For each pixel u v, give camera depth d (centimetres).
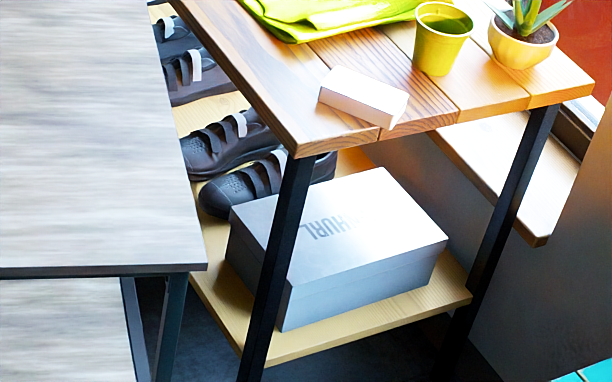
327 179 231.2
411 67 177.9
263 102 164.0
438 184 228.8
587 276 197.2
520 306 214.3
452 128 222.4
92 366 159.8
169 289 135.1
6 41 157.0
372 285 205.3
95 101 150.5
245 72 168.5
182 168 143.5
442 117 170.7
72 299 168.6
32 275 126.7
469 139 220.7
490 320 222.9
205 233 214.9
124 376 159.6
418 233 207.6
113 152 143.3
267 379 225.5
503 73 181.9
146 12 169.0
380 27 185.4
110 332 165.2
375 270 201.8
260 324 186.4
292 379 226.7
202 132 227.3
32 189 135.3
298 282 192.3
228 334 197.7
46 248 128.4
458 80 177.8
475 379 230.7
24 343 160.5
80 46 159.3
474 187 219.2
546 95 180.7
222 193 216.2
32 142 141.8
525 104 179.3
